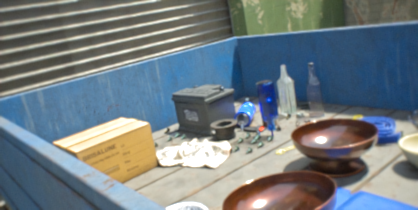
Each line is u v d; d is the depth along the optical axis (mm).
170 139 1754
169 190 1243
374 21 3590
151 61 1875
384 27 1521
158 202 1176
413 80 1492
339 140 1254
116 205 429
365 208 940
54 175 636
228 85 2206
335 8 3708
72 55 2345
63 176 588
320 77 1829
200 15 2926
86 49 2384
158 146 1690
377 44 1564
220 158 1413
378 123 1401
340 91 1764
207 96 1652
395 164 1133
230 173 1280
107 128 1449
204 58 2081
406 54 1485
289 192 951
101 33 2439
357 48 1637
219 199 1124
